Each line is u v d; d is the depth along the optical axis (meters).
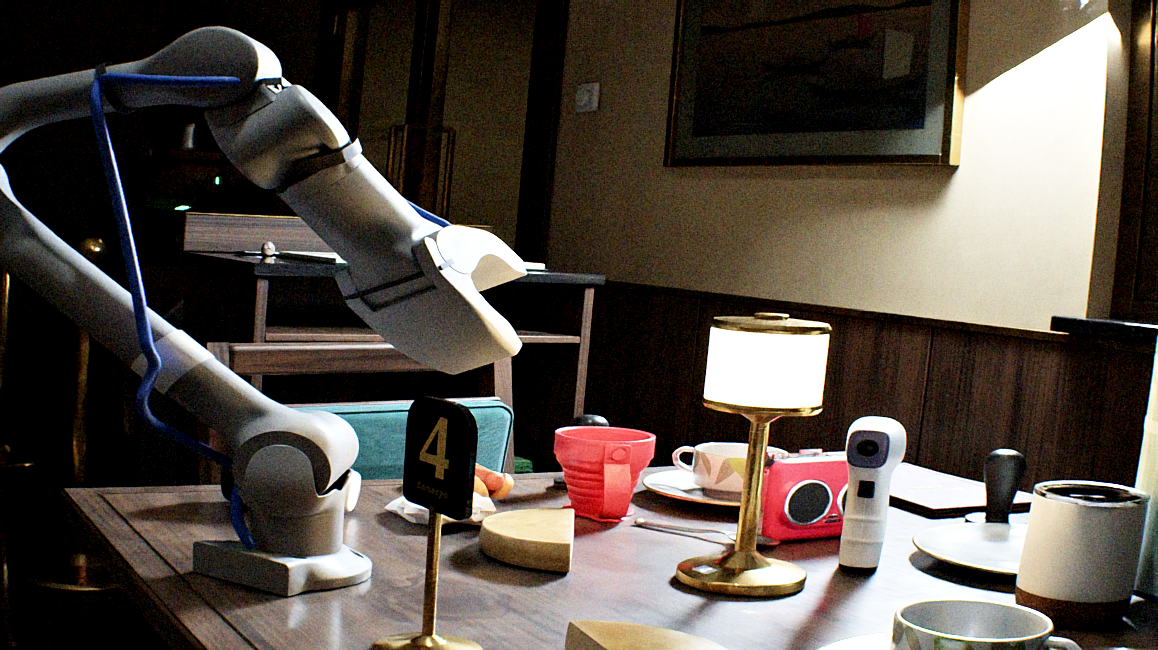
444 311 0.935
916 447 2.194
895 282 2.271
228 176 5.048
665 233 2.862
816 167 2.453
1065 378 1.932
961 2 2.112
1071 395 1.921
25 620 2.565
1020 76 2.034
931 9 2.183
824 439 2.390
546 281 2.418
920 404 2.190
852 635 0.840
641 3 2.964
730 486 1.236
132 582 0.890
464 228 0.963
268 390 2.660
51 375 6.400
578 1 3.199
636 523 1.147
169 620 0.802
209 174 5.601
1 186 0.917
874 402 2.284
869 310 2.312
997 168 2.077
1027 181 2.023
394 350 1.634
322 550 0.906
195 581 0.881
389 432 1.574
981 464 2.067
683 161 2.767
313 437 0.878
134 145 6.872
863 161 2.308
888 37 2.273
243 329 2.228
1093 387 1.886
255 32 5.427
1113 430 1.850
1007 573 0.972
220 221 2.574
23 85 0.890
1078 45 1.933
